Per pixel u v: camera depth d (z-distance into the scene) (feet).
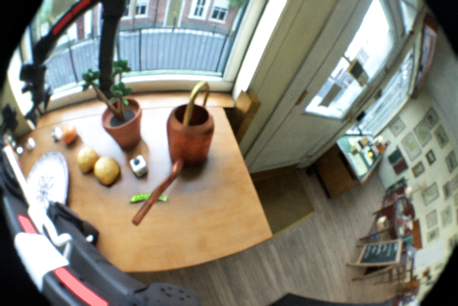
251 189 1.239
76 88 0.941
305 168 6.497
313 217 4.924
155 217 0.839
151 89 1.567
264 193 4.966
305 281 3.128
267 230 1.043
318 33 1.150
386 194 8.045
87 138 0.909
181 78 1.633
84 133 0.915
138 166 0.909
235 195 1.158
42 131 0.551
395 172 8.173
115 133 0.795
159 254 0.691
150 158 1.092
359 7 0.676
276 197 5.010
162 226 0.821
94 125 1.018
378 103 4.706
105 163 0.793
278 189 5.255
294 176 5.925
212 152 1.346
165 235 0.790
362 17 0.815
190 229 0.880
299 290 2.876
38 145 0.457
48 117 0.675
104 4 0.277
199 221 0.938
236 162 1.365
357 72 1.899
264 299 2.580
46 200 0.342
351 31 1.087
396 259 1.529
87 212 0.597
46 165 0.470
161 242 0.749
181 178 1.093
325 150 5.689
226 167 1.296
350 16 0.869
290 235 4.214
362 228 5.246
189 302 0.237
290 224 4.473
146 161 1.062
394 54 1.393
